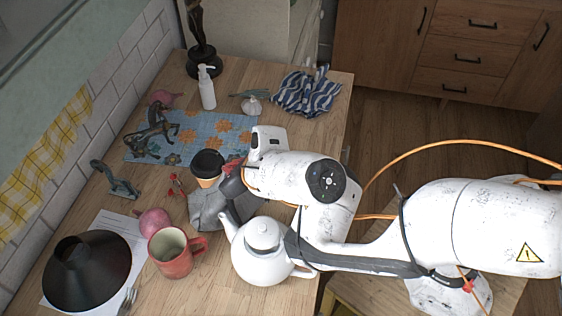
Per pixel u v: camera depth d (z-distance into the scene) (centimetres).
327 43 264.6
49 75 35.8
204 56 121.0
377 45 210.0
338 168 59.9
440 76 216.0
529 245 39.9
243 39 132.8
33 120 34.9
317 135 110.1
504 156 222.2
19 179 67.6
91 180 100.4
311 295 82.2
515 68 202.1
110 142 106.8
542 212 40.1
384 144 227.6
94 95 96.8
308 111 114.0
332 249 60.1
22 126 33.8
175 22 133.3
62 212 92.2
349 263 57.0
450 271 86.3
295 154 62.3
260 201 94.9
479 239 43.4
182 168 102.8
